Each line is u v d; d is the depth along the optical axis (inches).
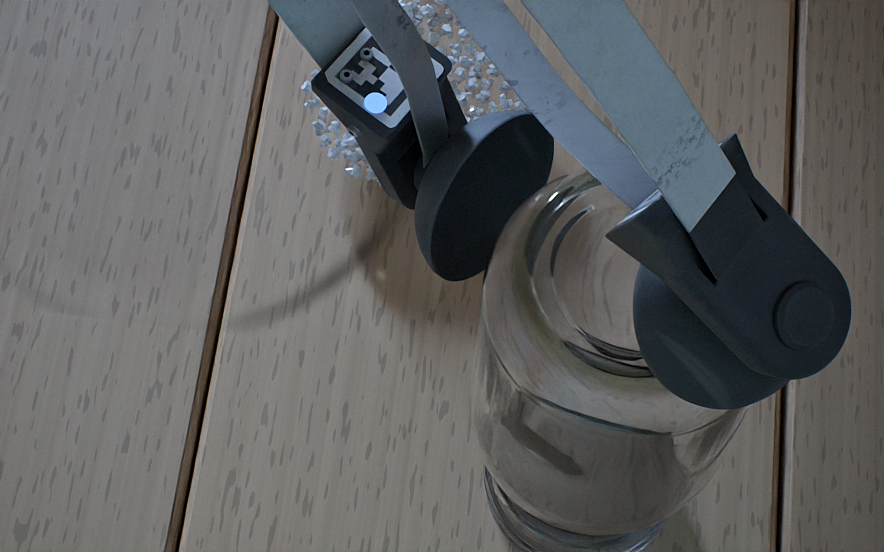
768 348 12.09
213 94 19.84
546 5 10.25
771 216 12.01
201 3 20.36
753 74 20.13
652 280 12.55
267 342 18.53
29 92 19.79
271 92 19.87
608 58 10.61
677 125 11.11
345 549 17.58
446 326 18.66
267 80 20.07
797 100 20.09
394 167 14.77
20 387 18.24
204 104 19.78
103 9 20.29
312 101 19.31
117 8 20.30
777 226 12.03
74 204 19.19
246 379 18.34
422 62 13.47
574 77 20.05
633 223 11.42
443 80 14.45
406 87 13.48
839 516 17.86
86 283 18.78
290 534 17.63
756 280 12.00
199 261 18.92
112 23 20.21
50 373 18.32
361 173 19.44
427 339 18.59
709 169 11.42
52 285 18.76
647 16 20.44
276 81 19.93
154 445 18.00
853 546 17.72
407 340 18.58
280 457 17.98
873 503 17.93
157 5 20.34
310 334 18.58
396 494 17.84
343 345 18.54
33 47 20.05
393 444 18.07
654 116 10.95
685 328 12.46
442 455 18.03
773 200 12.02
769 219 12.00
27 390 18.23
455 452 18.05
